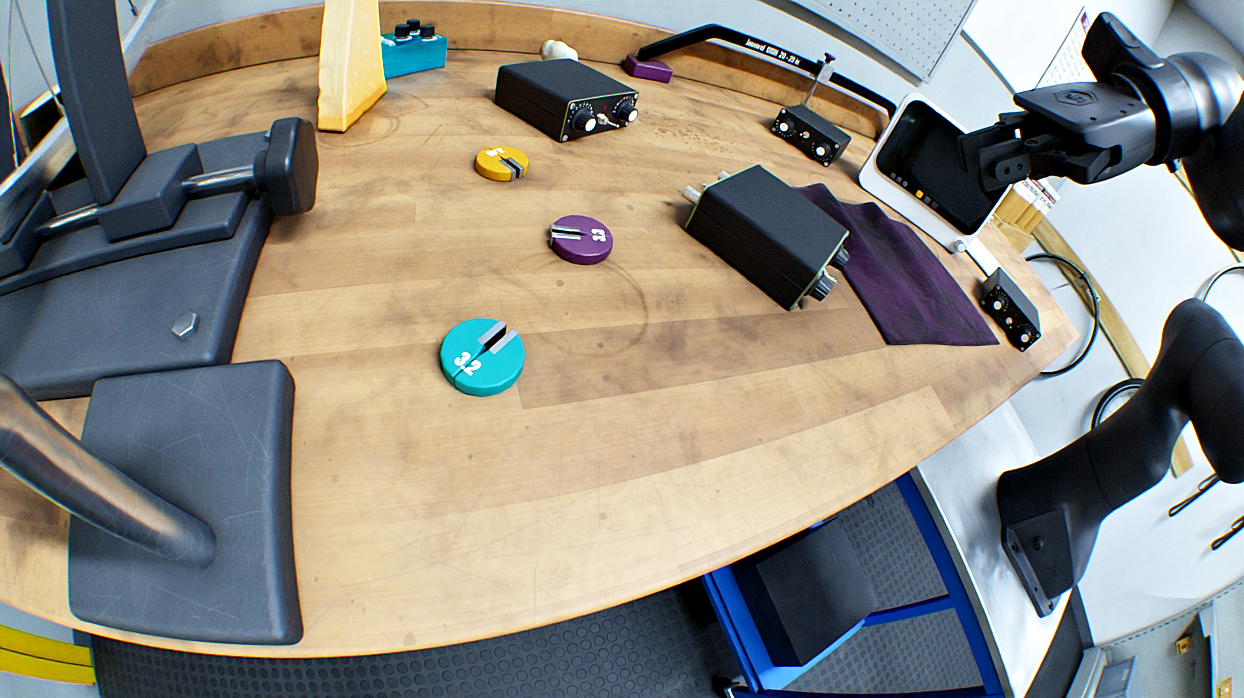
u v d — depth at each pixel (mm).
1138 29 495
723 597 781
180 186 137
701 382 226
